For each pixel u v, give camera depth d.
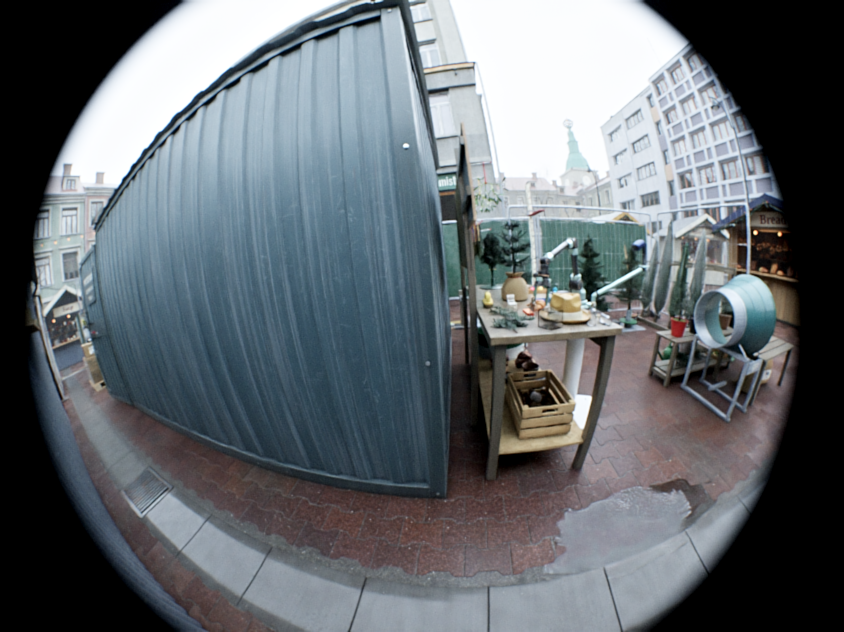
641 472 0.821
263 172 0.781
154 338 1.211
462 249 1.937
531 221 3.232
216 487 1.024
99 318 1.496
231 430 1.237
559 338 0.859
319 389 1.011
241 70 0.631
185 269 0.980
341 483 1.140
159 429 1.464
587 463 1.043
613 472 0.911
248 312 0.957
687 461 0.702
